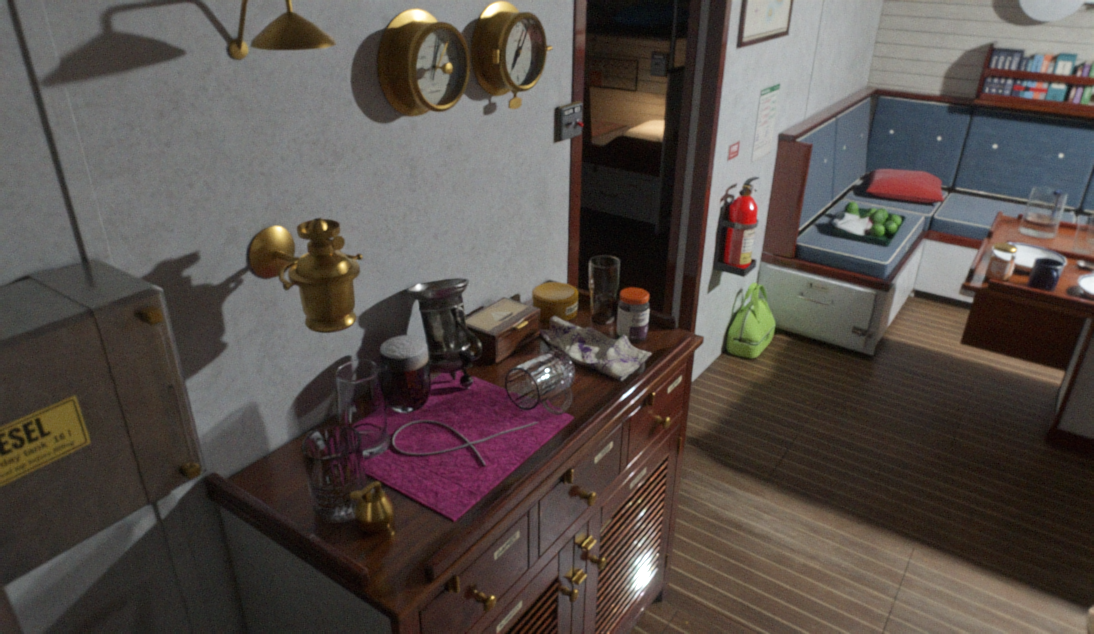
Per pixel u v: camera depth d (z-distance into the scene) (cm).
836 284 339.3
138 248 109.1
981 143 407.8
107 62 99.1
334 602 119.7
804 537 241.8
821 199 378.5
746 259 302.2
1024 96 383.1
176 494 125.6
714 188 286.2
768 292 360.1
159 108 106.2
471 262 174.7
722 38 254.8
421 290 161.1
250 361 130.7
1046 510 254.9
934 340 361.3
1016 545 240.0
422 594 110.4
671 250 302.2
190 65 108.2
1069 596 221.7
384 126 141.6
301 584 124.5
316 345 142.2
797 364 339.2
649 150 462.5
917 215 384.2
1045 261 238.6
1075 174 387.6
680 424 189.8
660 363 164.5
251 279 126.4
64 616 114.9
